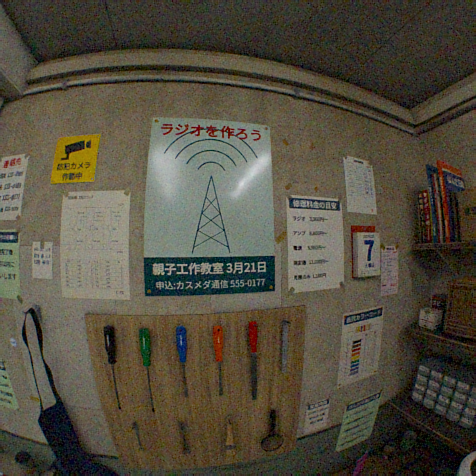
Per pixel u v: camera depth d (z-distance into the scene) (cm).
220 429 56.5
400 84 70.2
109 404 49.4
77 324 50.5
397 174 79.4
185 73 61.0
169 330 55.3
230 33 55.6
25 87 45.9
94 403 49.4
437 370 57.3
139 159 57.0
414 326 69.8
